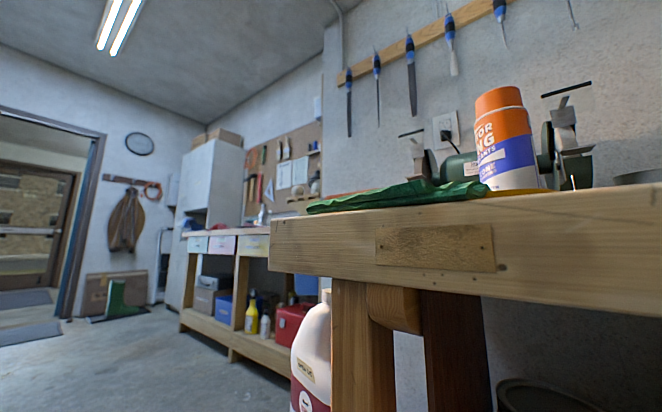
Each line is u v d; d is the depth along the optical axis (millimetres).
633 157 481
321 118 1071
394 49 857
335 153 980
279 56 2398
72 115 2591
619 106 504
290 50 2322
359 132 920
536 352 524
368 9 989
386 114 857
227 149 2713
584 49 552
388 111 854
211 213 2482
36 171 4051
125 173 2907
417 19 838
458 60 727
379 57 865
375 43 938
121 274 2758
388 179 812
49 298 3241
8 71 2273
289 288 1989
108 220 2688
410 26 851
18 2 1872
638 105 487
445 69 748
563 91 393
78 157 4413
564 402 437
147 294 2952
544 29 605
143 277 2906
